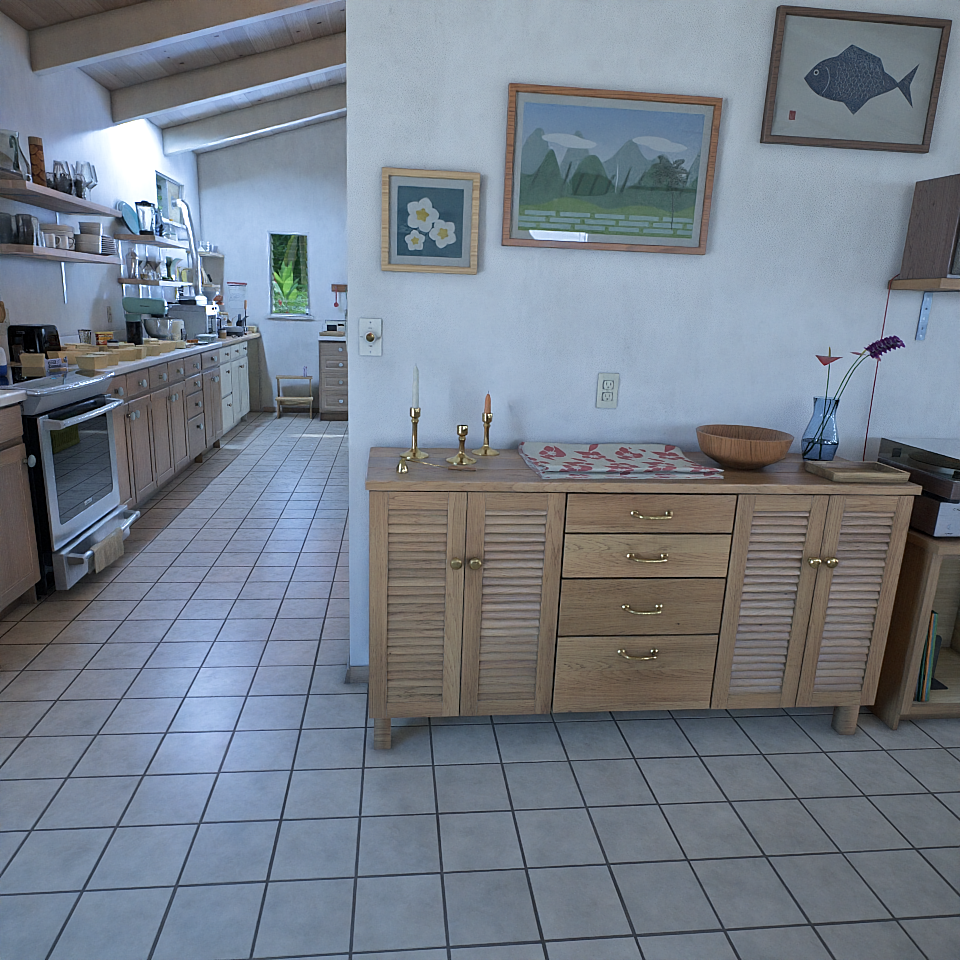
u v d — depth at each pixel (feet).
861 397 8.112
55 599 10.185
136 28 13.544
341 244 25.983
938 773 7.021
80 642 8.979
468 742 7.234
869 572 6.999
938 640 8.112
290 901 5.255
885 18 7.064
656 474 6.712
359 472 7.721
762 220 7.506
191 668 8.457
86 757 6.782
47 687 7.942
